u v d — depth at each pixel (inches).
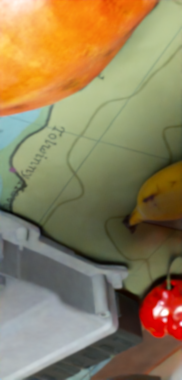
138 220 17.60
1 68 9.48
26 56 9.36
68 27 9.24
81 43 9.46
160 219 16.67
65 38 9.32
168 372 3.56
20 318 19.26
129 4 9.35
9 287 18.09
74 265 19.57
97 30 9.42
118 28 9.58
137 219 17.58
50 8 9.03
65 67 9.69
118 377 3.68
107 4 9.23
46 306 18.78
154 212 16.51
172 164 16.59
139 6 9.48
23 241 17.86
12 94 9.93
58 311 18.80
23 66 9.47
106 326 19.65
